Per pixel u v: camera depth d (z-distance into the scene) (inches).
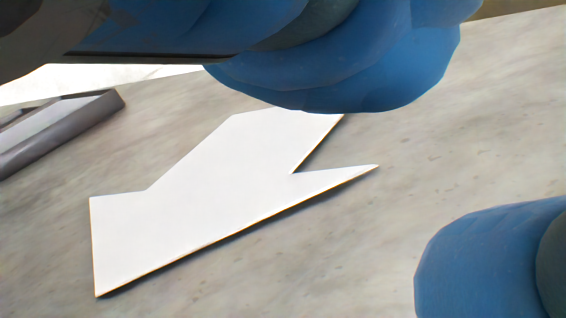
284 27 2.56
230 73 3.10
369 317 6.60
